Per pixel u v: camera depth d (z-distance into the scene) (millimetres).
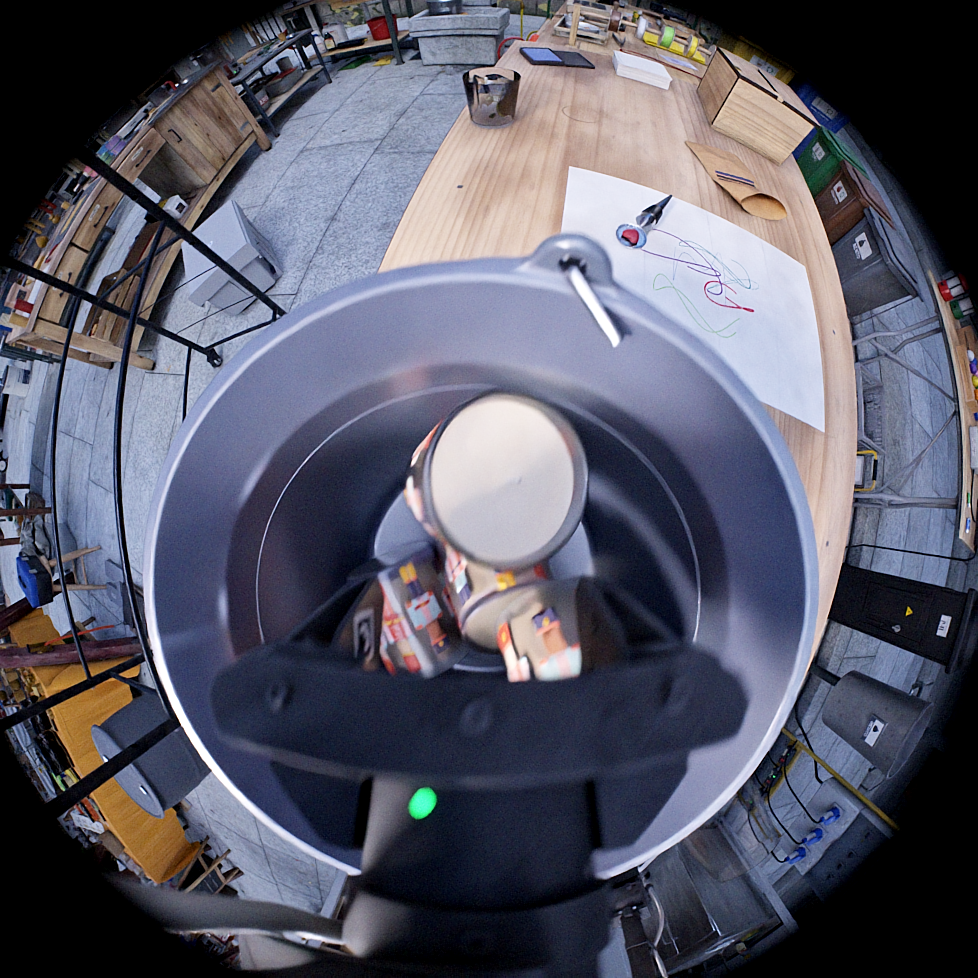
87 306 1259
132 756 277
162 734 371
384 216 1160
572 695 54
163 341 1220
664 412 121
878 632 651
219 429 110
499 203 316
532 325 112
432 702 53
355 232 1167
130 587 411
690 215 304
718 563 140
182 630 118
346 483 226
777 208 283
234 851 1331
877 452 923
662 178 304
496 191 315
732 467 112
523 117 308
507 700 53
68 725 588
